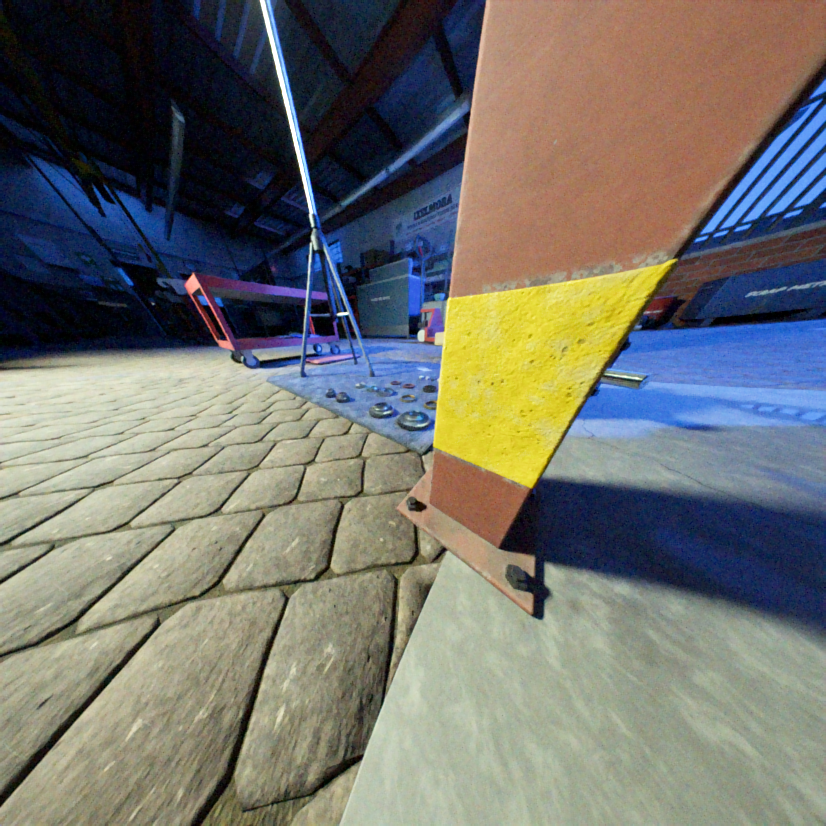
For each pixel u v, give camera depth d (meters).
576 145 0.079
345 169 4.173
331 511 0.264
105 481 0.341
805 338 1.277
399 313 3.305
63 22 2.933
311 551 0.219
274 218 6.423
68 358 1.659
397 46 2.440
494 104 0.087
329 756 0.123
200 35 2.659
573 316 0.095
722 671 0.153
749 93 0.063
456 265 0.118
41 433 0.505
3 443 0.476
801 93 0.061
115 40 2.933
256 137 3.807
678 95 0.067
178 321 5.043
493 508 0.184
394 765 0.120
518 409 0.129
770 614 0.181
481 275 0.112
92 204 4.988
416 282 3.112
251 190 5.140
